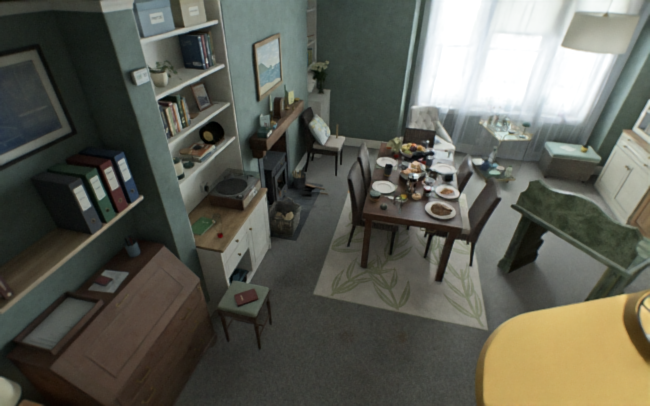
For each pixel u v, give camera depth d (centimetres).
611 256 257.9
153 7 199.3
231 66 285.8
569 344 43.5
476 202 366.1
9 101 155.6
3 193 159.6
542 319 52.3
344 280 350.9
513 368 48.3
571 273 364.2
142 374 203.0
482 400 49.4
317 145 502.0
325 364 277.4
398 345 292.2
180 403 251.3
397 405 252.4
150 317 211.9
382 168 389.5
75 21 168.7
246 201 313.1
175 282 233.9
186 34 254.5
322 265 368.5
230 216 306.0
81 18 167.0
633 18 255.0
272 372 271.4
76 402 184.4
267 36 345.9
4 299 147.2
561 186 509.2
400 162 403.0
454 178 374.5
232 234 285.8
